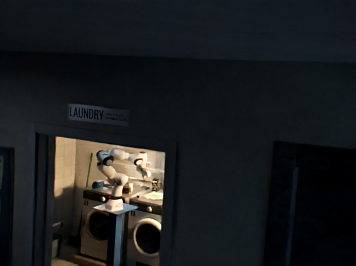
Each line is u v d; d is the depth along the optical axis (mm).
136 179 5429
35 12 718
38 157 2490
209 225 2015
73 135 2332
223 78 1914
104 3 574
